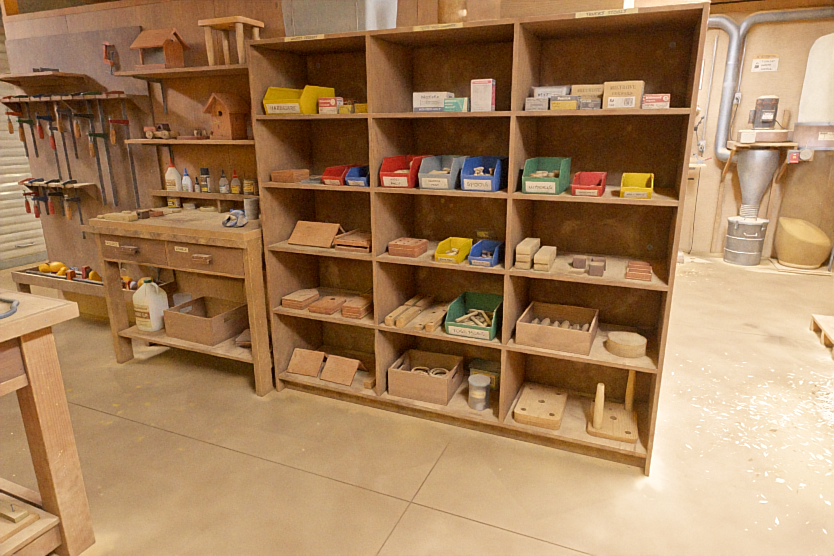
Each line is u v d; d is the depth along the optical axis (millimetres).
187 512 1939
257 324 2667
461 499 1998
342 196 2861
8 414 2612
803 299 4245
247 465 2207
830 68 4584
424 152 2612
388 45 2279
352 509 1950
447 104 2092
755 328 3650
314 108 2434
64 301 1601
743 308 4047
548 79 2302
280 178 2516
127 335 3088
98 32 3248
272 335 2731
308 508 1956
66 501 1688
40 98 3399
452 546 1775
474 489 2052
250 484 2089
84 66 3366
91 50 3308
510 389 2405
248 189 2983
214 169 3179
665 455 2256
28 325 1471
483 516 1910
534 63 2184
